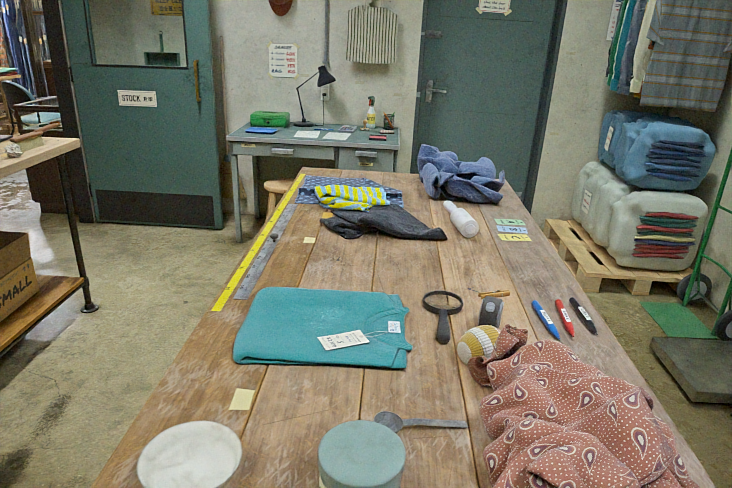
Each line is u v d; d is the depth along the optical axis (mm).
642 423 571
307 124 3483
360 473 518
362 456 539
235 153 3167
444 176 1626
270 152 3154
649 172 2856
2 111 6281
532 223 1520
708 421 2011
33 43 5423
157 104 3290
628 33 2877
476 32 3488
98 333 2388
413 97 3545
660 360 2397
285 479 625
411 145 3683
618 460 556
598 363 880
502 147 3799
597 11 3258
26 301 2242
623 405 587
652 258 2966
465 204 1654
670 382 2242
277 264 1182
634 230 2901
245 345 851
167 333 2421
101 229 3549
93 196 3576
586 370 703
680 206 2842
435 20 3470
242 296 1034
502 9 3417
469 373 839
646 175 2867
